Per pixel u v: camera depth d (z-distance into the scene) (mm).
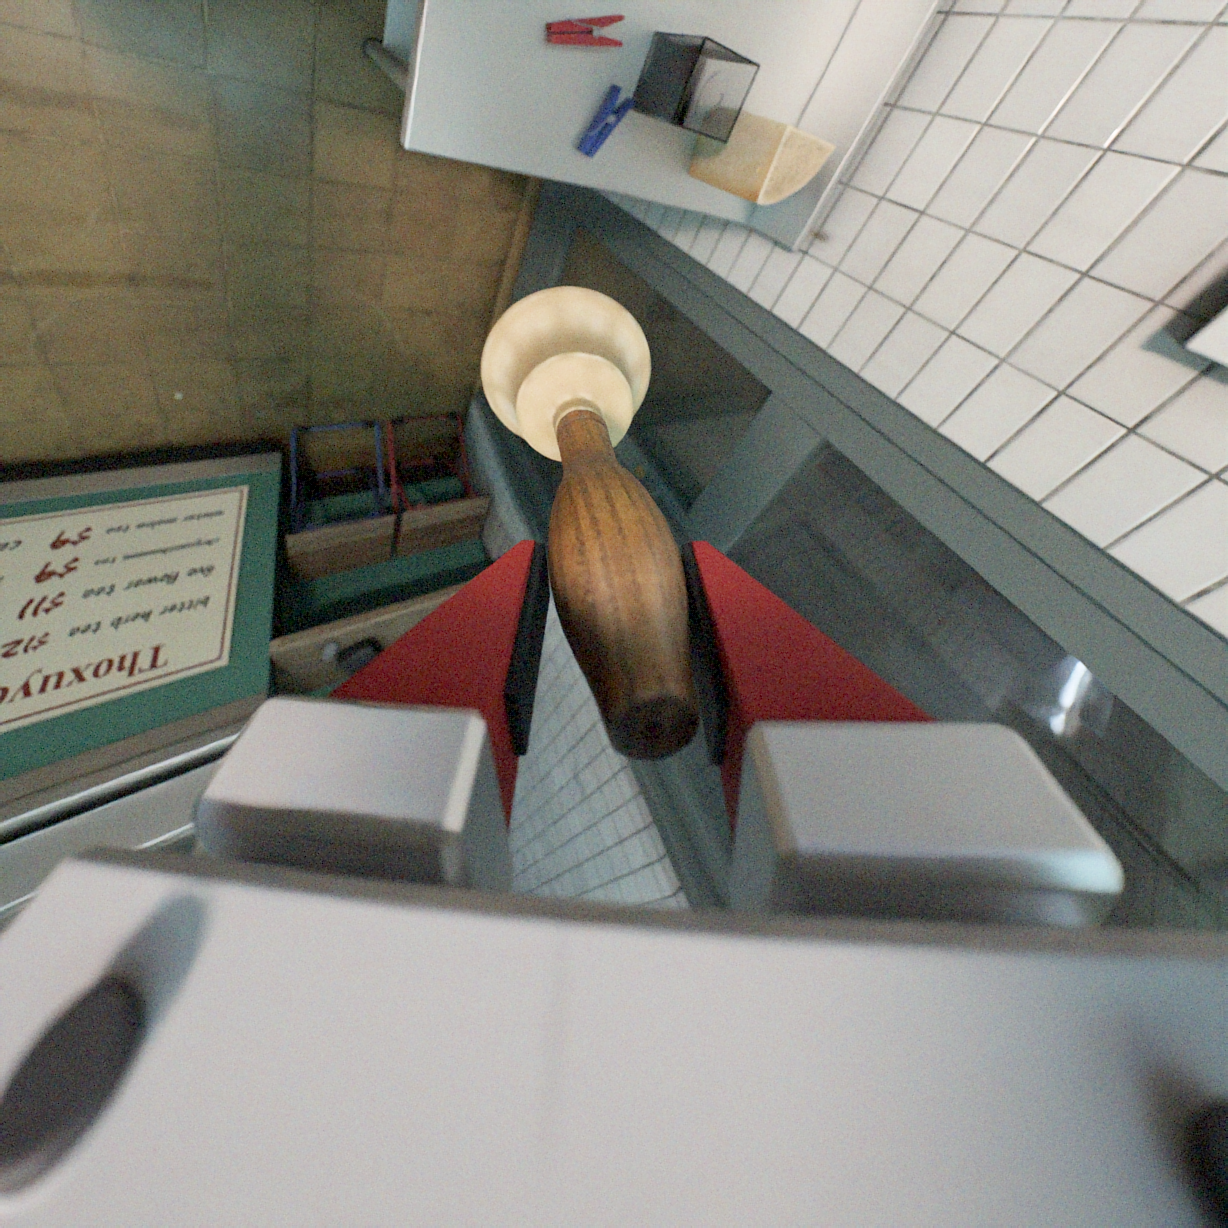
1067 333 372
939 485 491
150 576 996
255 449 1417
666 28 413
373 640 1099
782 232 583
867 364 517
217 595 1009
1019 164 400
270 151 1006
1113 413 348
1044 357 385
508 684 57
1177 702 341
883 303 503
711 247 728
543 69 386
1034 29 389
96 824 697
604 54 402
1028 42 393
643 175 502
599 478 90
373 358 1468
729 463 751
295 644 963
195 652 908
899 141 488
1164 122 325
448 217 1303
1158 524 326
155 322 1099
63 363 1053
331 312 1306
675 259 828
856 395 546
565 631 67
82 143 848
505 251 1460
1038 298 389
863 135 500
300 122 1000
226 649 930
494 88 377
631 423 1034
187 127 911
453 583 1494
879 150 506
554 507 91
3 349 979
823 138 533
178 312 1111
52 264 935
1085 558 372
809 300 581
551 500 1338
